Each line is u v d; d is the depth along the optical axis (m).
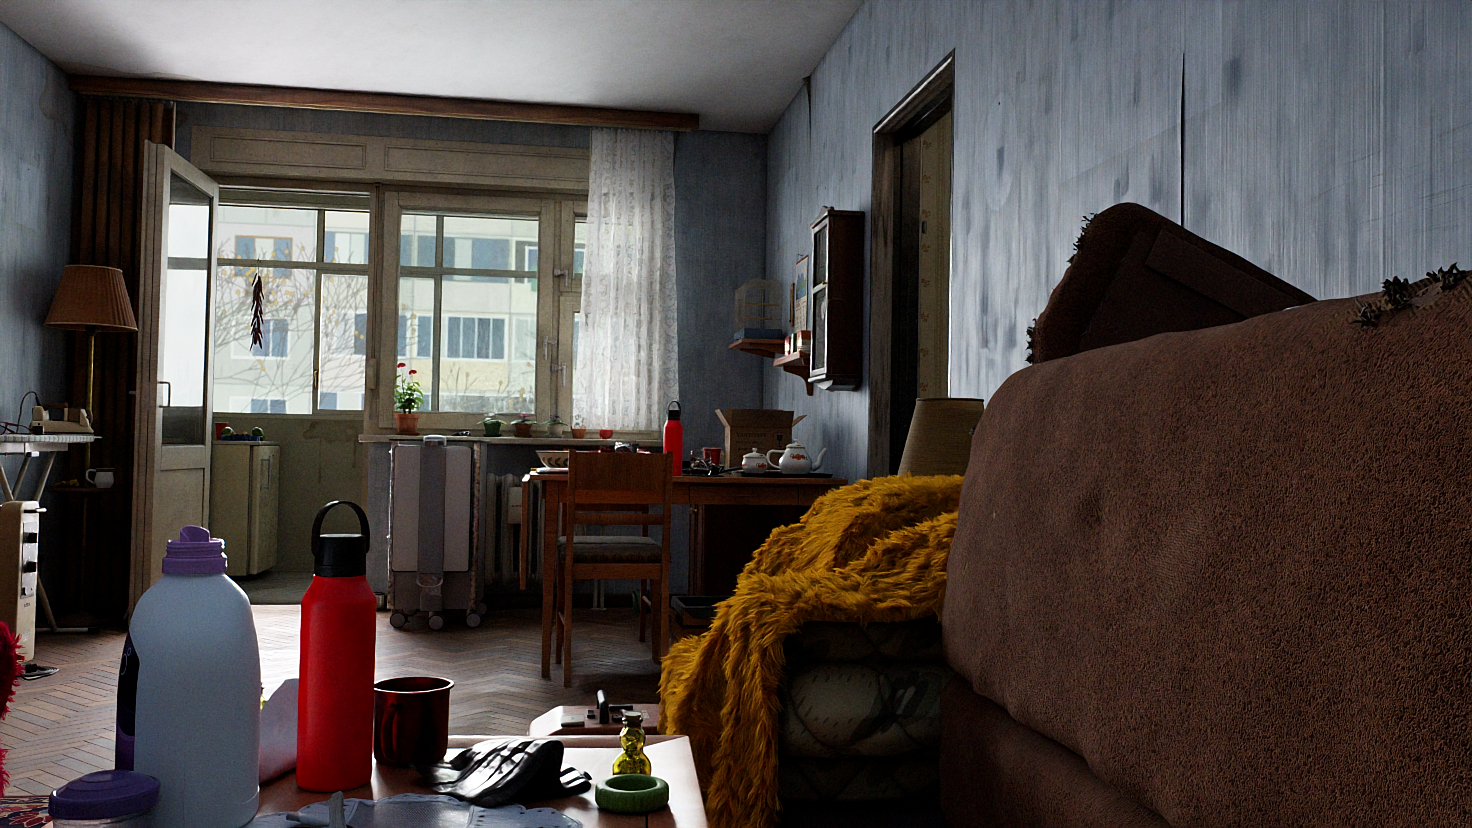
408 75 5.520
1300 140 1.851
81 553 5.345
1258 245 1.954
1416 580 0.576
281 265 7.734
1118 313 1.435
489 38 4.997
